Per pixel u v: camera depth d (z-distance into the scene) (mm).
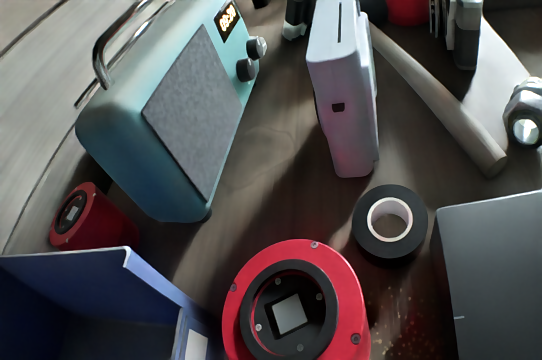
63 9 349
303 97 372
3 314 205
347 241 236
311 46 205
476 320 131
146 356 227
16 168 277
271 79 426
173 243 303
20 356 209
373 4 370
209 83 287
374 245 205
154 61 224
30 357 219
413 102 299
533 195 154
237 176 328
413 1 356
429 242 208
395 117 296
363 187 261
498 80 272
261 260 162
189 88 256
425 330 173
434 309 178
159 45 237
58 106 344
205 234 295
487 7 1757
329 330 124
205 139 278
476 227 161
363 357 145
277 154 326
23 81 290
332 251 150
